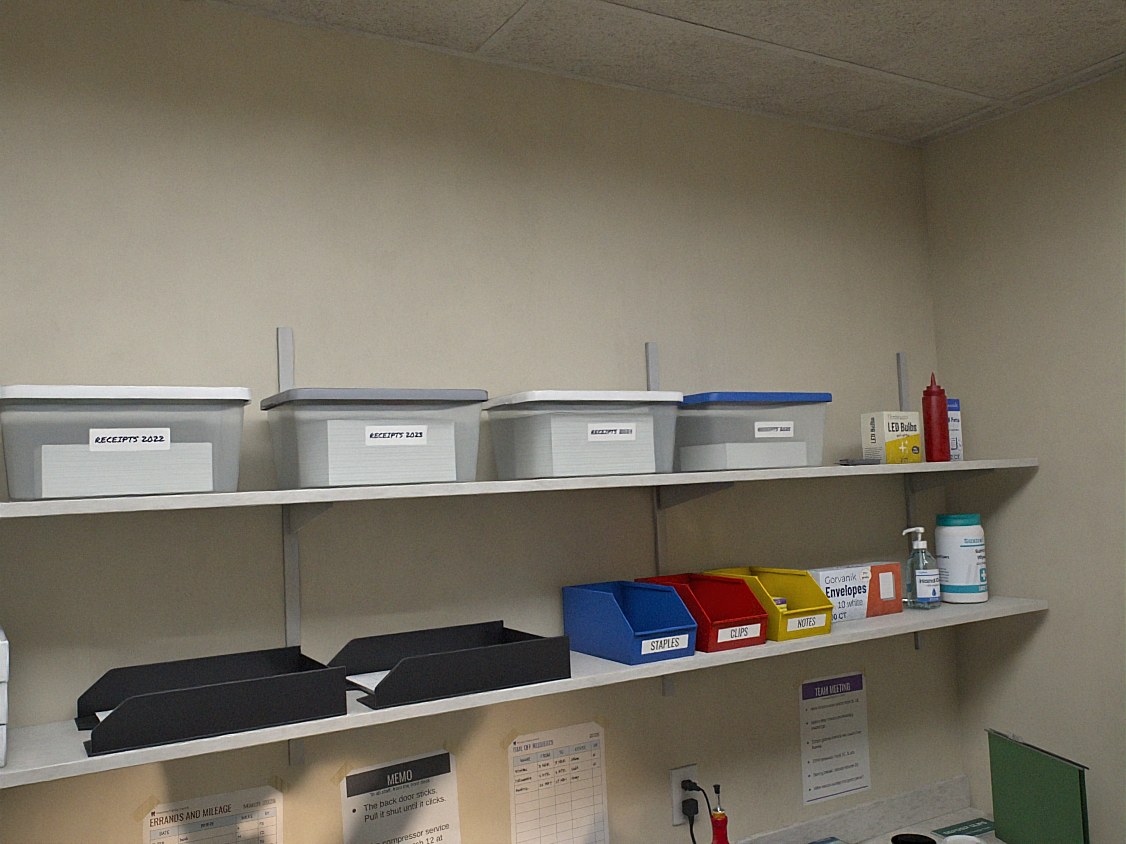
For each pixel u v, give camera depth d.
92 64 1.553
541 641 1.582
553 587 1.910
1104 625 2.152
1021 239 2.316
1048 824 2.059
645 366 2.059
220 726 1.325
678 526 2.073
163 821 1.528
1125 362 2.106
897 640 2.384
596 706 1.940
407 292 1.798
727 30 1.836
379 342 1.764
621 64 1.964
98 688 1.469
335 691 1.407
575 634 1.845
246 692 1.345
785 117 2.292
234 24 1.672
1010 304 2.343
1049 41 1.947
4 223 1.476
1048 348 2.260
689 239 2.143
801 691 2.214
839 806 2.249
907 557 2.422
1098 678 2.165
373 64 1.796
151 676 1.507
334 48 1.760
